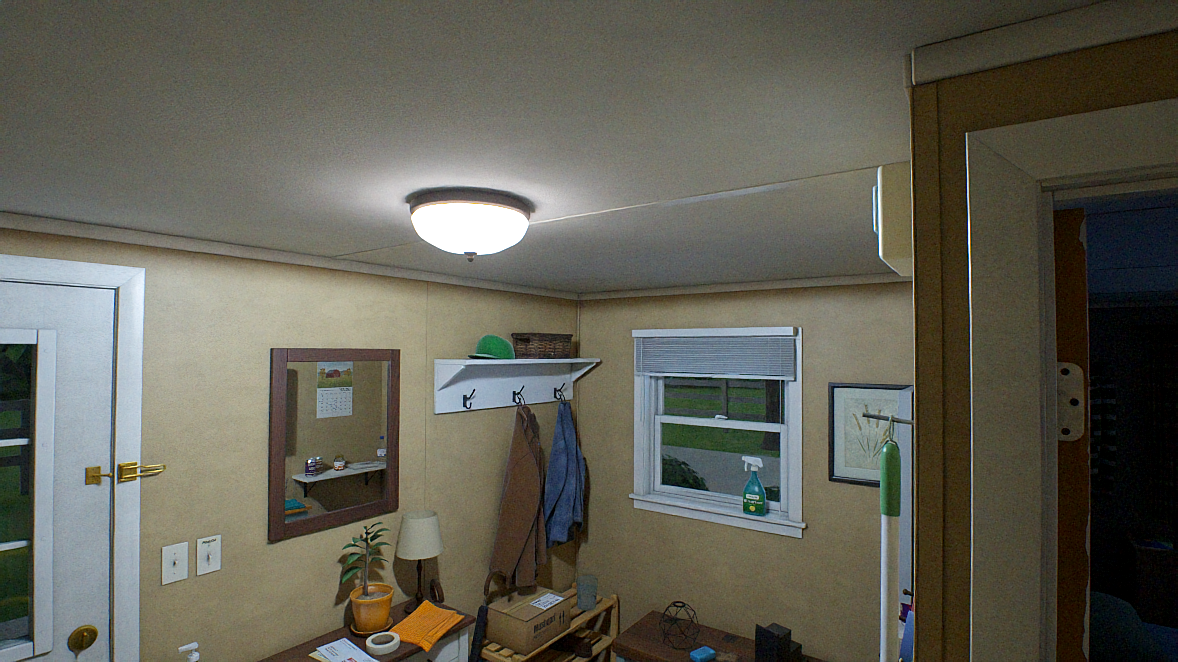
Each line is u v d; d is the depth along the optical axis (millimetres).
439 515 2533
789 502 2643
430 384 2500
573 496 3024
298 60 670
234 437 1845
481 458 2747
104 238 1560
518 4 562
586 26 601
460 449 2640
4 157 993
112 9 560
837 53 648
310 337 2062
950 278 614
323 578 2086
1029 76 576
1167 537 3365
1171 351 3380
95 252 1552
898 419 791
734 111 813
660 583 3033
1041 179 560
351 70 696
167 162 1034
